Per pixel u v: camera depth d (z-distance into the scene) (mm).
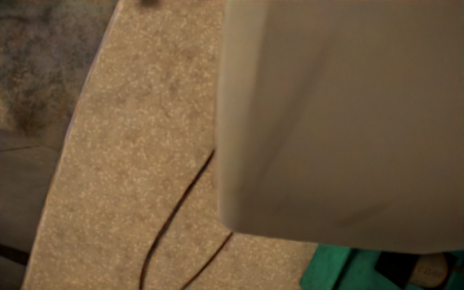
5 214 392
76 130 193
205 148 208
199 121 206
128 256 205
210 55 203
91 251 201
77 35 966
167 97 201
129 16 192
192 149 206
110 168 198
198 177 207
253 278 221
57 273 198
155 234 207
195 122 205
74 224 197
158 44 197
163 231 208
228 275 218
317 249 225
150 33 195
